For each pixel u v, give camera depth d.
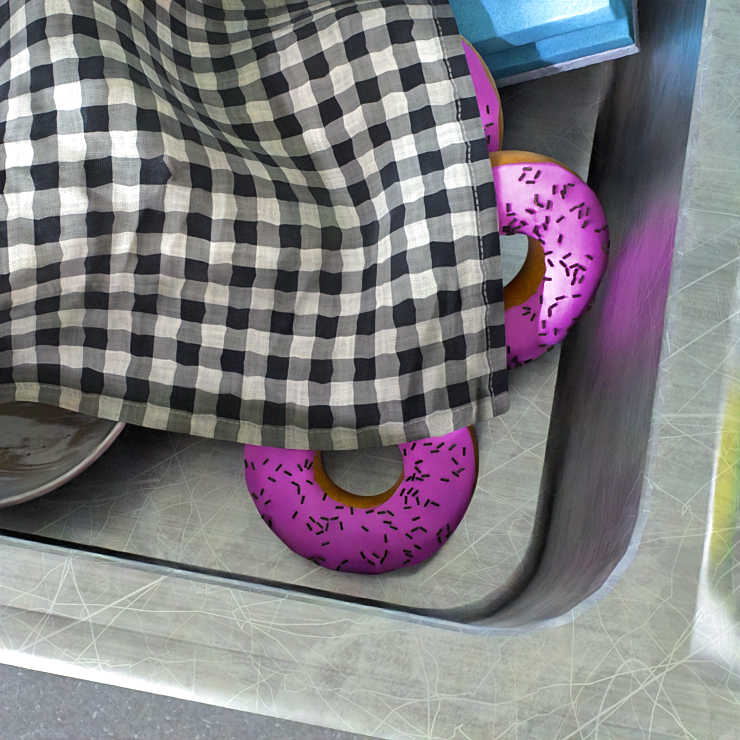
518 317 0.552
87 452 0.551
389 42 0.531
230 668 0.397
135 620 0.403
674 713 0.393
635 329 0.474
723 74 0.452
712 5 0.461
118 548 0.582
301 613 0.403
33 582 0.407
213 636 0.401
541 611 0.460
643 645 0.399
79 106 0.480
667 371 0.423
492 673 0.397
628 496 0.432
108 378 0.532
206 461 0.593
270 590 0.407
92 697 0.399
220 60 0.555
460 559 0.579
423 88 0.525
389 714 0.393
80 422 0.581
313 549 0.553
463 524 0.583
